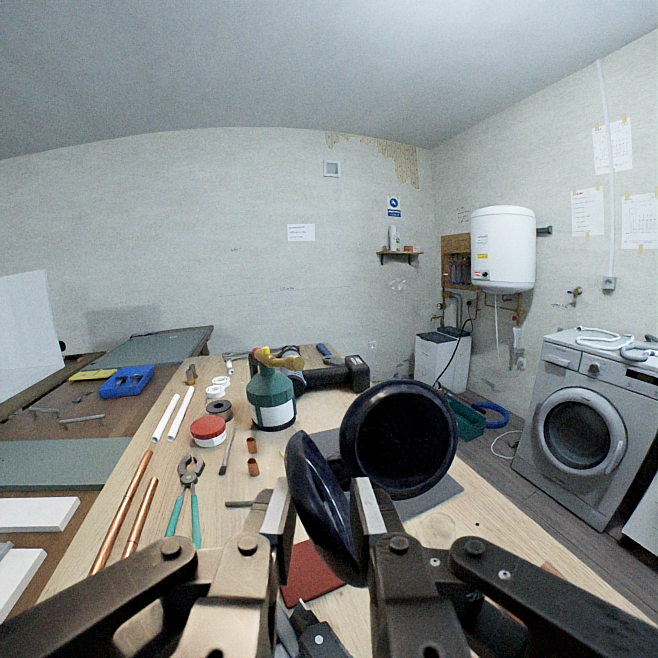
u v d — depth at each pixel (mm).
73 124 1123
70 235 1509
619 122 759
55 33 529
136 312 1835
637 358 611
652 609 357
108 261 1675
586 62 768
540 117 1168
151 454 378
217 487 331
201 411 554
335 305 2366
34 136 1065
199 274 1954
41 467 348
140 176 1619
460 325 2302
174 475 343
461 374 2186
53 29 511
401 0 679
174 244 1839
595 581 135
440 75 1170
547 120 1131
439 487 311
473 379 2244
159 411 539
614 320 1015
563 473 891
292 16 770
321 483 118
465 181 1999
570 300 1285
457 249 2261
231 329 2124
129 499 268
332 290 2330
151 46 775
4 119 818
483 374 2117
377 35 898
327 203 2156
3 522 215
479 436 1587
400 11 738
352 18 794
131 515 251
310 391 662
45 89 769
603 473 682
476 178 1871
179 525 252
